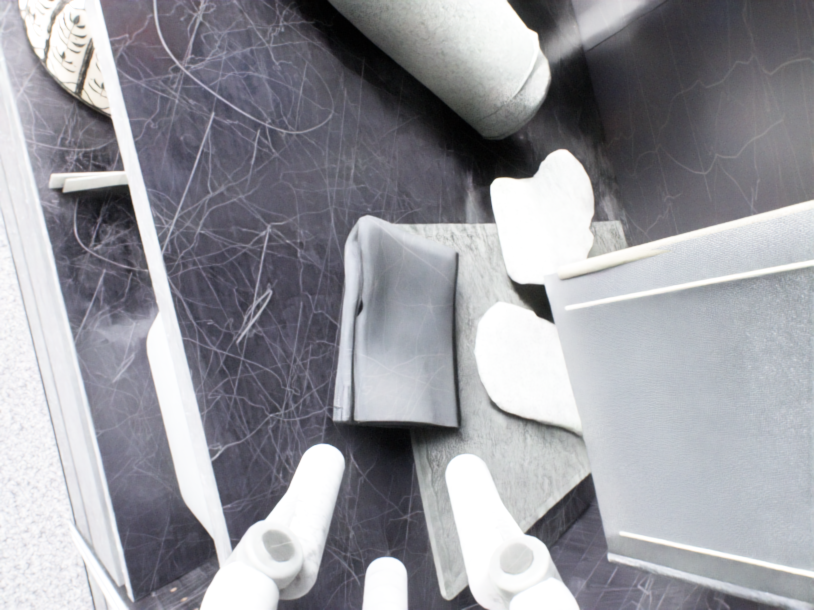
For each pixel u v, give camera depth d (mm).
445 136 343
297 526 105
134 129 192
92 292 439
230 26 233
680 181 528
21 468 744
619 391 115
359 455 239
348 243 246
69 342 463
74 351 422
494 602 101
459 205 339
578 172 479
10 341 763
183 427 377
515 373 328
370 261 234
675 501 109
